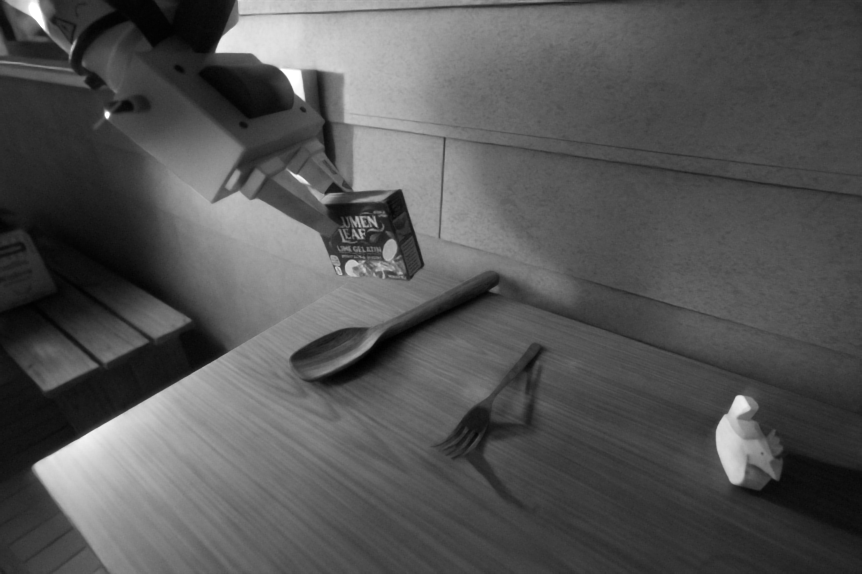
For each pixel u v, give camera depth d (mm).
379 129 633
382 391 414
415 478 331
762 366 460
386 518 302
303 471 335
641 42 406
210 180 295
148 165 1118
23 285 1228
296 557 279
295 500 314
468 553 282
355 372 438
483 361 455
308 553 281
